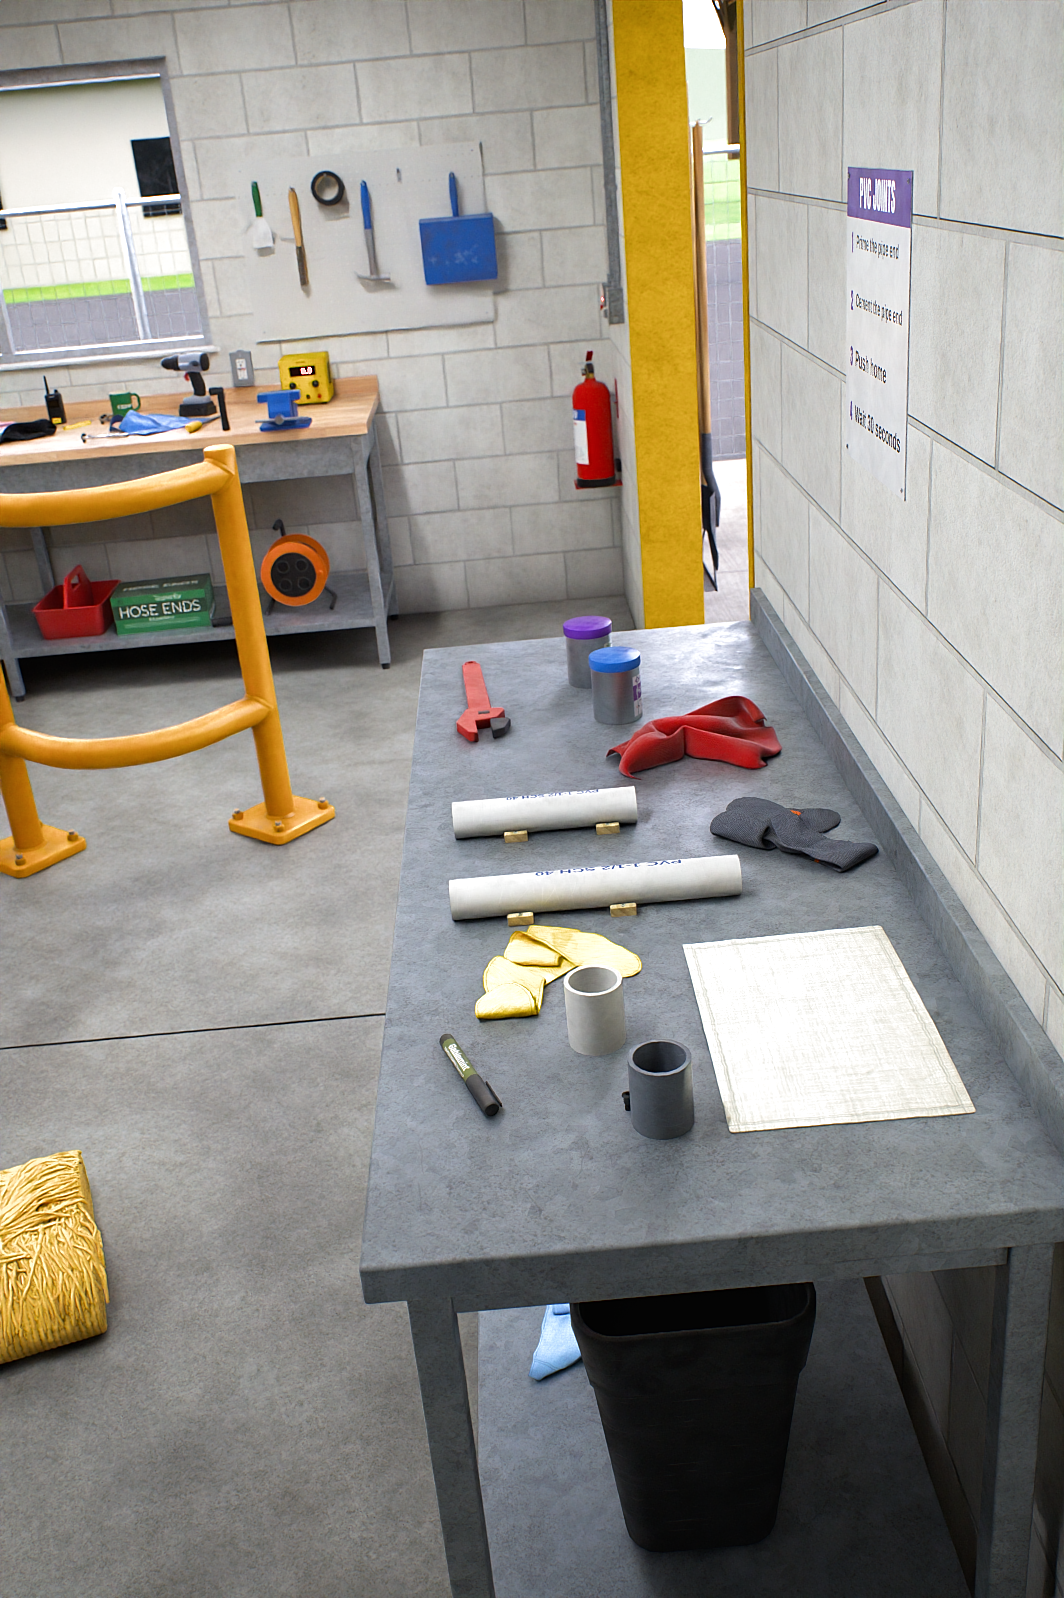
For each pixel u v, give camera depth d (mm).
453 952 1641
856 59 1653
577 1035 1433
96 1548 2011
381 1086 1417
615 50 4312
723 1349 1521
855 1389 1906
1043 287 1156
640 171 4449
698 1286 1253
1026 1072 1310
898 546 1660
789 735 2136
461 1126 1349
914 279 1504
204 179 5241
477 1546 1361
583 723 2246
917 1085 1346
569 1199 1244
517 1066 1429
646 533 4912
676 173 4455
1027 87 1152
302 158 5209
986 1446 1373
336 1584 1930
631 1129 1324
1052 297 1139
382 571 5817
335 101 5152
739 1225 1197
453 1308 1253
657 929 1651
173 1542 2009
